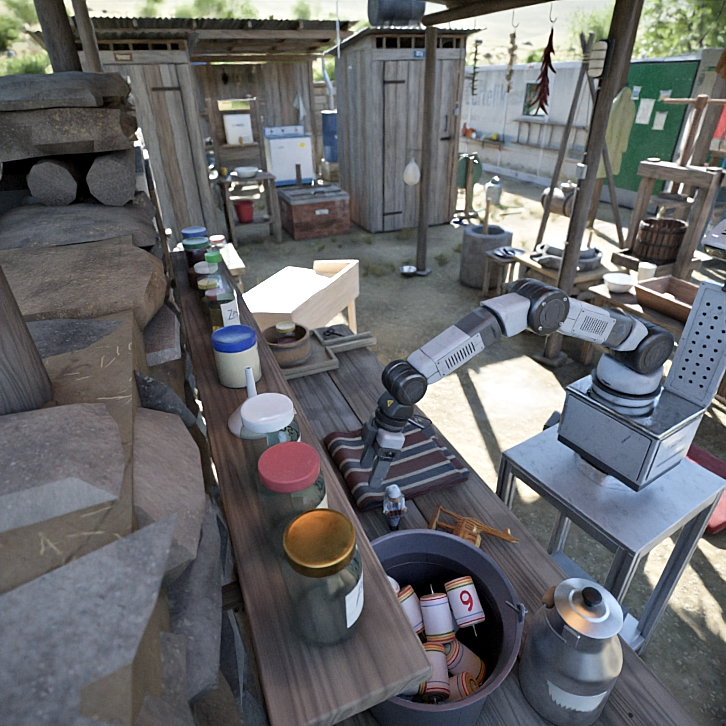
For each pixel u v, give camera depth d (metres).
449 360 0.944
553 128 8.455
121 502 0.420
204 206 5.464
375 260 5.510
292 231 6.266
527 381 3.294
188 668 0.452
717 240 0.990
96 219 1.207
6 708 0.276
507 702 0.888
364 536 0.646
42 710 0.279
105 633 0.315
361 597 0.522
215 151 5.745
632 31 5.332
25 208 1.314
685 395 1.222
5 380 0.503
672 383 1.245
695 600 1.915
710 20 13.710
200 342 1.133
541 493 1.336
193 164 5.242
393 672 0.498
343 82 6.210
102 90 1.395
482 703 0.810
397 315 4.240
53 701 0.284
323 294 2.593
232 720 0.534
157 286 0.856
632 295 3.115
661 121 6.532
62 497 0.414
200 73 8.378
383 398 0.984
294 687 0.488
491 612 0.870
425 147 4.464
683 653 1.743
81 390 0.574
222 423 0.865
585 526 1.231
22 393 0.519
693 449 2.570
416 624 0.895
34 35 4.250
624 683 0.911
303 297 2.716
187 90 4.890
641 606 1.899
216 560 0.561
